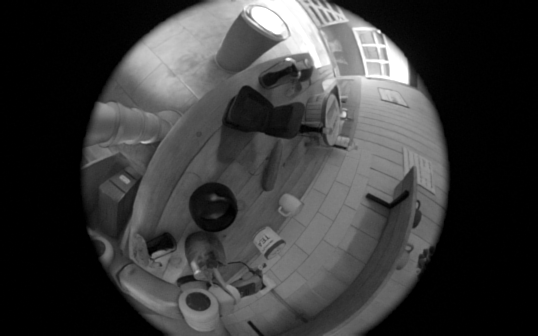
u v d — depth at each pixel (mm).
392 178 268
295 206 345
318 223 419
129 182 310
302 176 459
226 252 325
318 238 379
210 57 471
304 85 267
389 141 331
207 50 401
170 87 422
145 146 478
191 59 379
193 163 172
